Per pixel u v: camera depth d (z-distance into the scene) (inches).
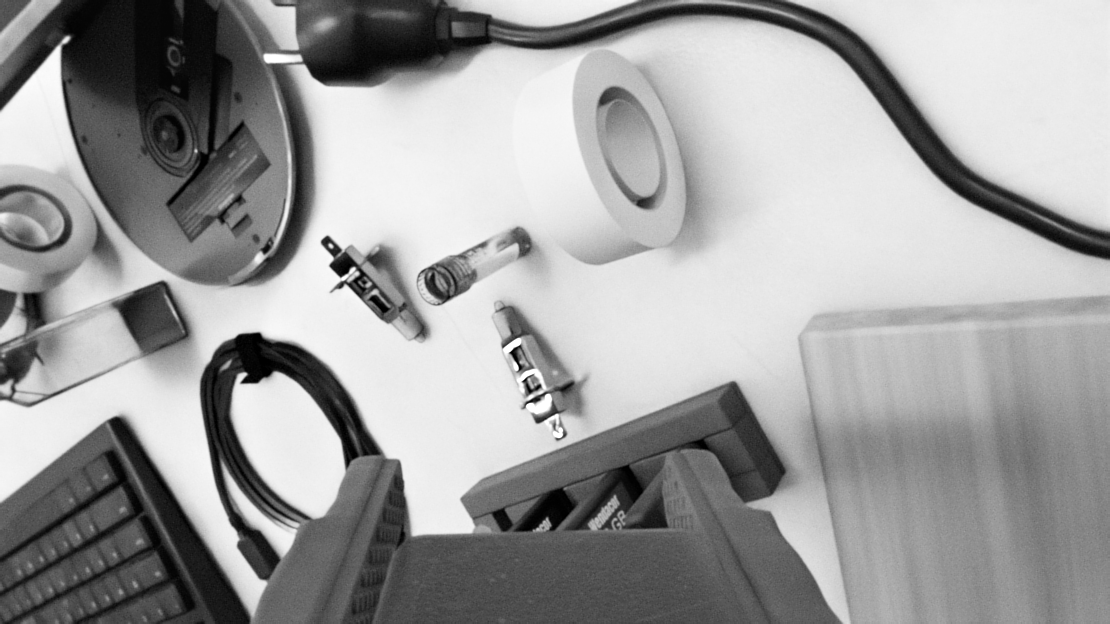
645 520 9.37
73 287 17.60
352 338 14.13
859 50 8.71
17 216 17.69
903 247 9.41
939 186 9.03
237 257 14.19
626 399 11.90
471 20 10.54
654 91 10.17
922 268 9.39
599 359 11.89
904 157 9.09
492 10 10.83
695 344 11.08
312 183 13.36
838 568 11.20
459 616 2.85
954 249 9.17
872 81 8.74
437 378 13.51
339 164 12.96
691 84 9.93
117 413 18.45
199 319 15.93
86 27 14.11
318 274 13.99
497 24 10.50
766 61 9.44
